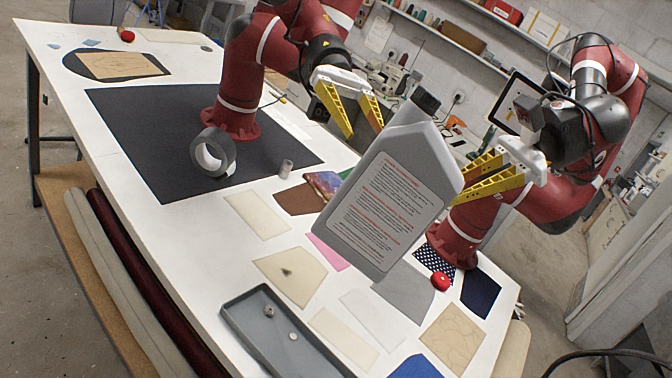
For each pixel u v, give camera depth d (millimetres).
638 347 2435
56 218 1353
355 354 678
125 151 834
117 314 1191
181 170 882
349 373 620
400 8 3028
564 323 2950
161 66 1308
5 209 1448
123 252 1338
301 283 770
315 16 683
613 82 791
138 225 684
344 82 633
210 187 882
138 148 867
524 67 2629
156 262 640
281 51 905
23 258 1324
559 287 3498
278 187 1017
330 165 1260
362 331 735
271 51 908
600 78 707
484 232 1078
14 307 1162
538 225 921
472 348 827
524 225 4464
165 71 1287
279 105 1489
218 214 823
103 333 1284
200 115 1123
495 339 891
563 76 2467
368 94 646
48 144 1915
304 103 3226
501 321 967
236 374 557
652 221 2468
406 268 976
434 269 1032
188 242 716
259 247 800
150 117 1003
